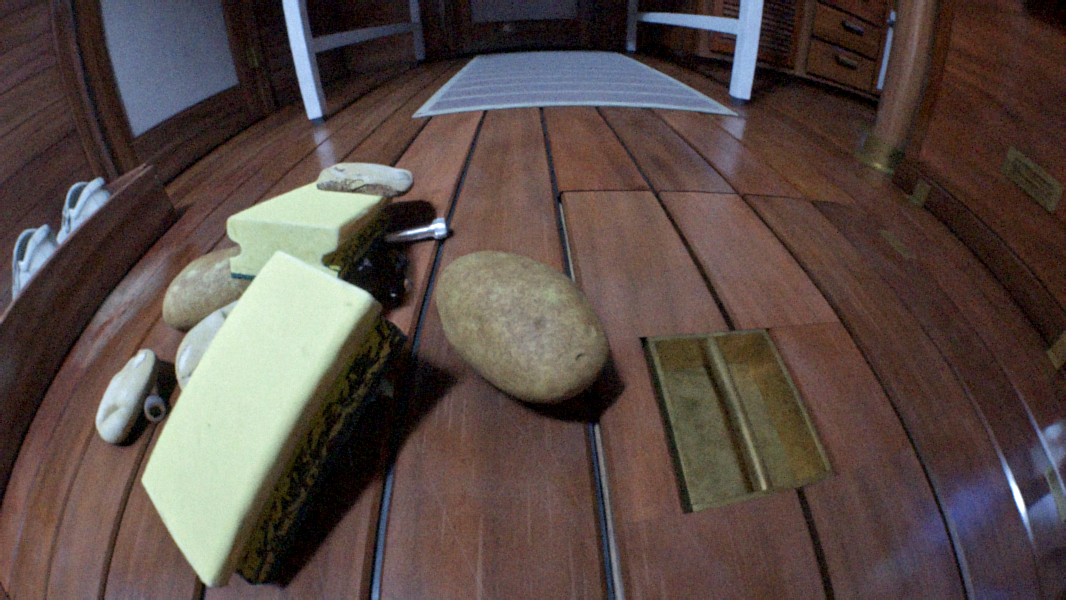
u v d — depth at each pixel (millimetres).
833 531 134
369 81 1252
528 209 358
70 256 226
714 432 220
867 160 534
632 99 709
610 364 222
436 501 163
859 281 274
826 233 332
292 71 1149
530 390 156
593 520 156
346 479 169
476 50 1660
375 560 144
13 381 121
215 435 118
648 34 1590
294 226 187
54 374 194
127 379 170
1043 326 191
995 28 146
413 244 322
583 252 305
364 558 140
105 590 80
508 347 157
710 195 382
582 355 156
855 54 1057
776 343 230
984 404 161
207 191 523
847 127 773
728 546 140
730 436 217
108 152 423
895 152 483
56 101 222
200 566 88
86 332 250
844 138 662
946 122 324
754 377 247
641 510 158
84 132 329
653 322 246
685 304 258
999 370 180
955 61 256
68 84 235
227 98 822
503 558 144
